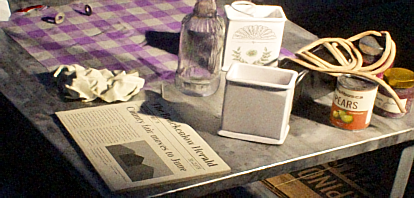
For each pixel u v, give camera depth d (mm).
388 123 1917
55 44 2130
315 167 3024
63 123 1812
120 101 1920
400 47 3274
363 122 1872
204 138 1815
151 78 2017
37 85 1956
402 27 3275
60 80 1949
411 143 2001
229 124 1807
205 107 1923
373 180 2980
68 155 1728
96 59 2078
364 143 1850
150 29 2237
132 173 1675
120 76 1950
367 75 1843
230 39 2022
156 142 1774
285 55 2163
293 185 2923
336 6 4012
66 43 2139
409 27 3245
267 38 2029
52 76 1996
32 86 1951
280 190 2895
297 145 1816
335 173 3001
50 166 2247
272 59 2063
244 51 2043
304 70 1893
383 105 1925
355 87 1828
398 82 1890
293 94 1888
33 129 1821
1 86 1941
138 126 1821
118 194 1630
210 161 1728
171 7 2362
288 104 1762
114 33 2204
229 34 2014
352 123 1866
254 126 1797
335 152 1820
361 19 3429
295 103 1917
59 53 2092
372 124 1908
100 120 1831
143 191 1643
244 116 1788
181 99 1946
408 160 2031
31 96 1913
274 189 2914
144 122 1836
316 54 1955
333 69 1874
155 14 2317
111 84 1962
